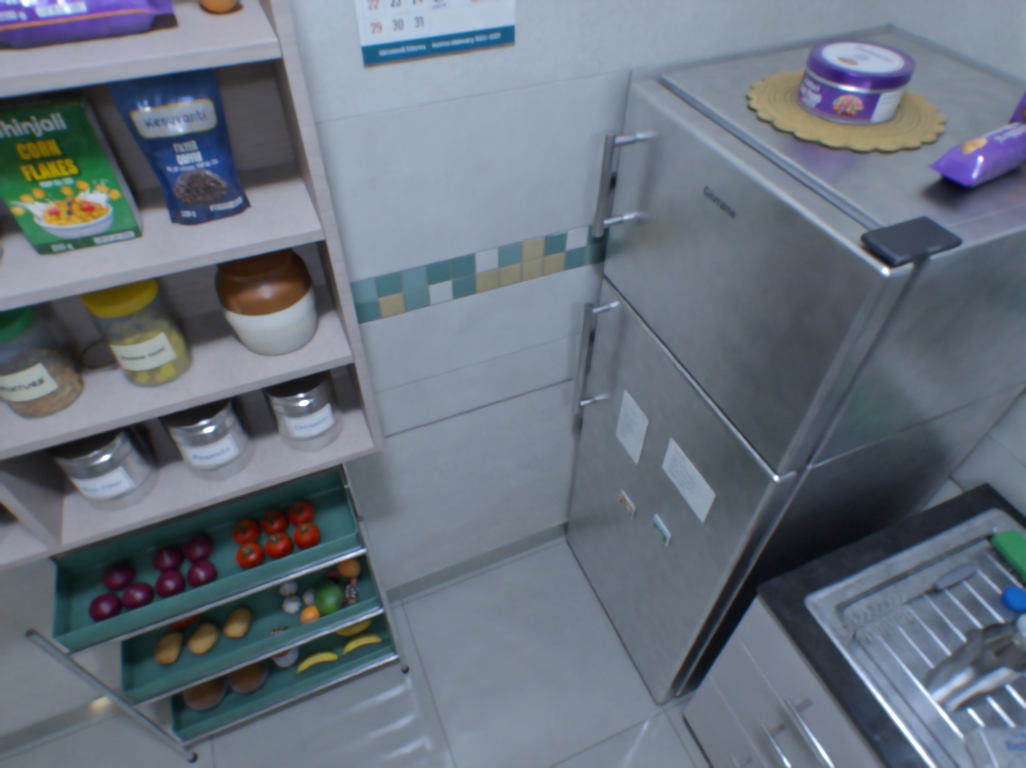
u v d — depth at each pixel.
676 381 1.225
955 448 1.285
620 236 1.265
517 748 1.786
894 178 0.867
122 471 1.052
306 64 0.917
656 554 1.535
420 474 1.685
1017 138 0.843
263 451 1.187
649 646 1.749
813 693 1.161
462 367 1.460
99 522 1.083
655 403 1.327
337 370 1.305
